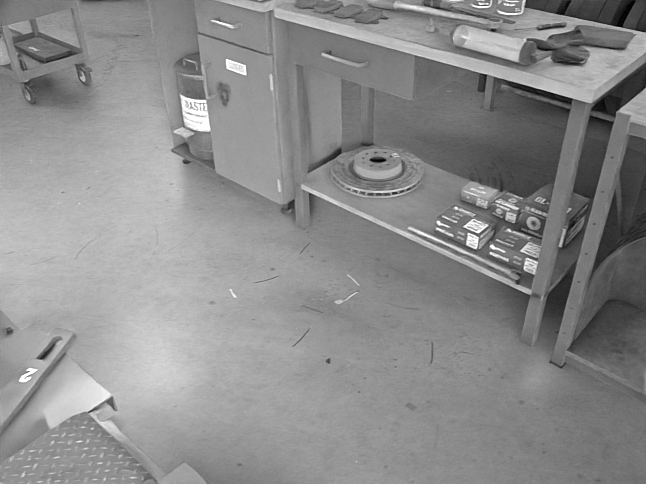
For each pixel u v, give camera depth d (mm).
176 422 1879
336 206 2798
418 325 2189
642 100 1578
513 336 2136
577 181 2928
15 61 3569
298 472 1736
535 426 1841
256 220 2723
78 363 2076
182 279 2414
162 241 2614
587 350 1974
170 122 3014
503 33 1876
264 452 1790
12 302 2326
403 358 2067
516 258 2054
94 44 4588
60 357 1957
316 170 2613
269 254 2529
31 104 3757
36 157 3222
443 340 2129
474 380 1986
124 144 3314
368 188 2431
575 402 1907
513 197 2317
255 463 1762
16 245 2613
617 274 2096
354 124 3445
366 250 2537
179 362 2072
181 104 2895
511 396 1932
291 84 2301
